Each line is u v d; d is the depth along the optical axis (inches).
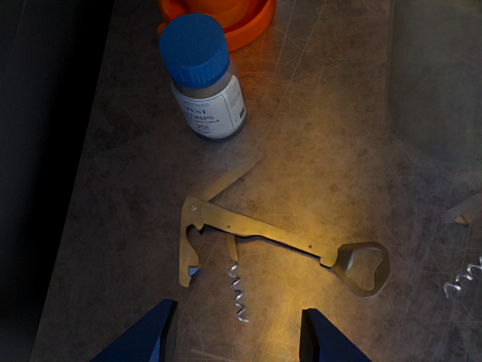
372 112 14.84
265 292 13.38
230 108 13.75
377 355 12.54
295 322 13.03
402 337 12.61
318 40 15.94
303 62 15.73
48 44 16.96
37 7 16.36
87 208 14.88
